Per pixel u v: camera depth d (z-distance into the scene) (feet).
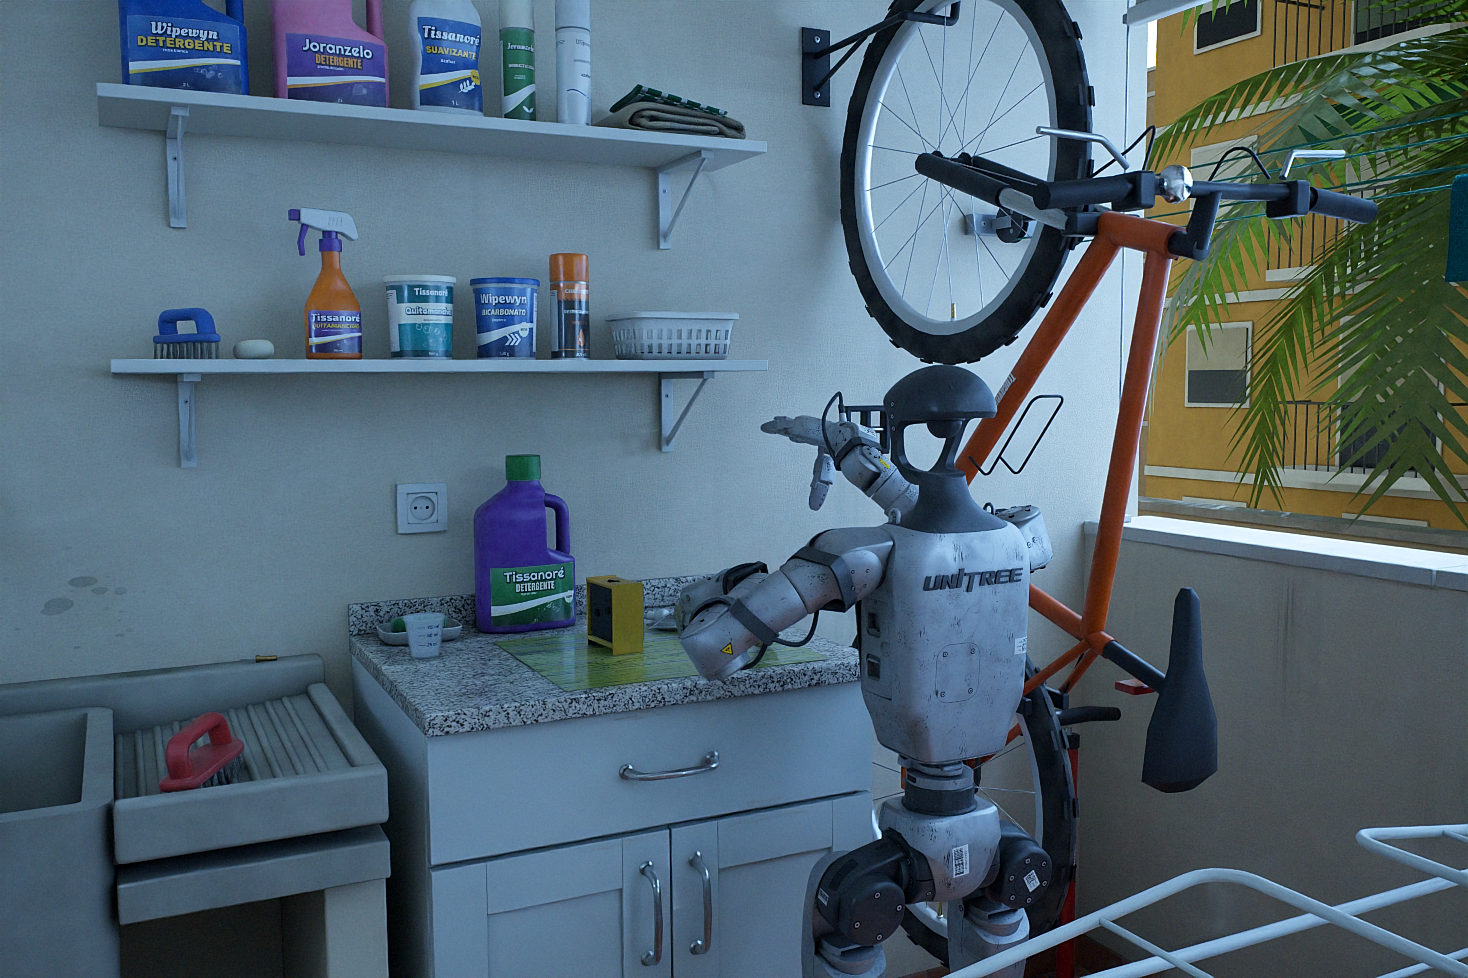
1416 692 6.672
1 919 4.415
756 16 7.456
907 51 7.942
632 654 6.094
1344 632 7.049
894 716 4.981
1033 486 8.666
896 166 7.971
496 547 6.571
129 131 6.029
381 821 4.985
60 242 5.936
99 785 4.783
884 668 4.990
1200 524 8.569
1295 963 7.453
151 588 6.227
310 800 4.852
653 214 7.261
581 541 7.219
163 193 6.115
